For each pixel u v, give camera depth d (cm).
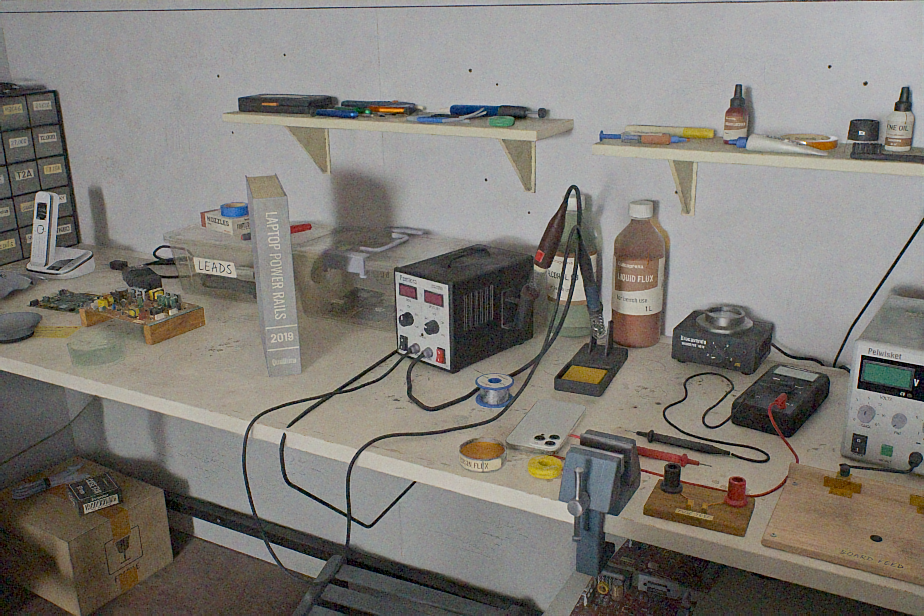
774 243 141.8
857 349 107.8
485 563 189.7
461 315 137.9
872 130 120.1
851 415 110.3
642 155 132.5
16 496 216.4
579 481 96.3
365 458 117.8
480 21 154.9
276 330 138.7
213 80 187.4
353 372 142.2
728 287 147.4
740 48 135.9
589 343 141.7
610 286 157.5
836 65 130.3
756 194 141.0
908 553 92.3
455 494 188.2
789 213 139.4
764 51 134.4
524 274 147.2
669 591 134.2
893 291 135.4
